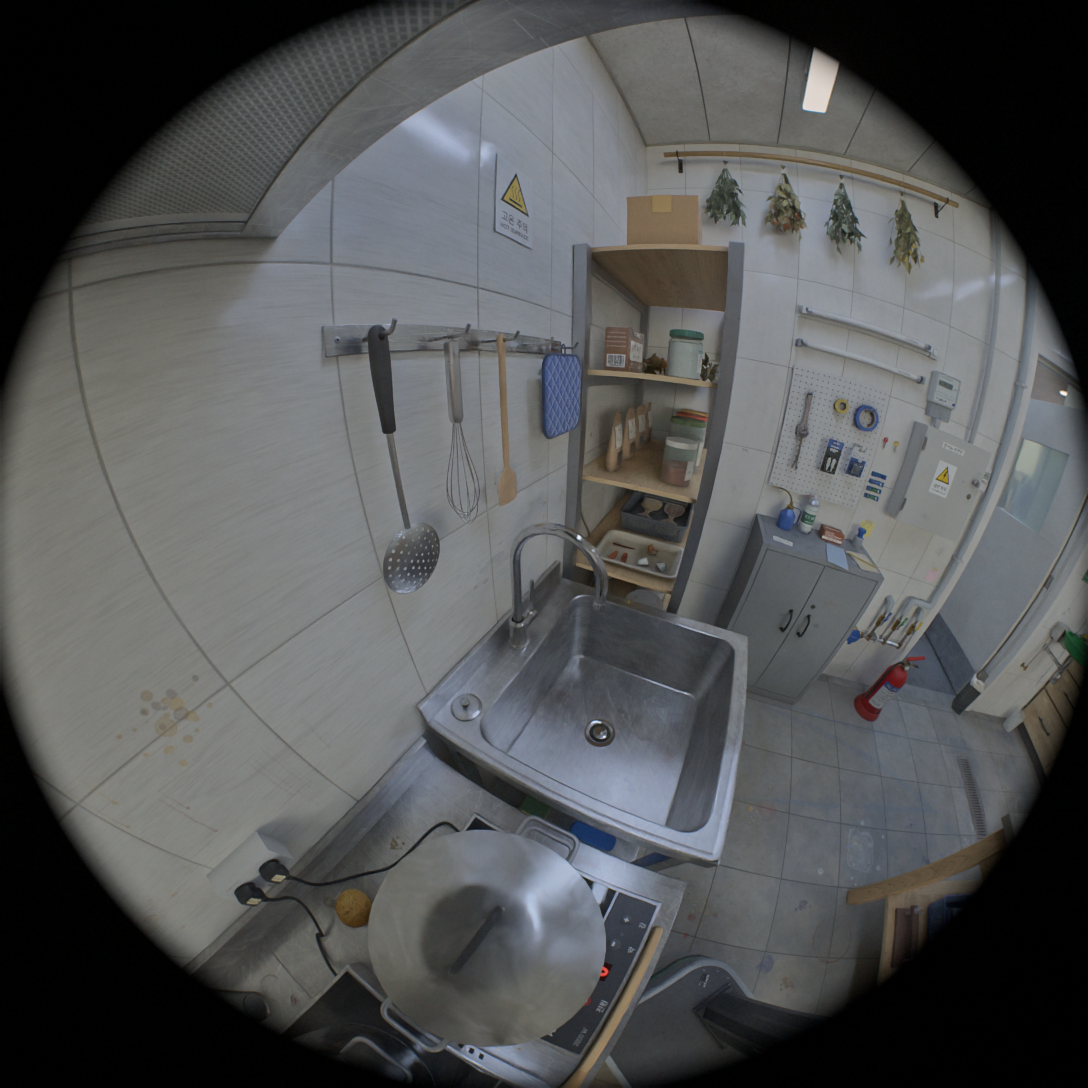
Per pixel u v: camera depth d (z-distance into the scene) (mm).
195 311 136
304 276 206
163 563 168
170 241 86
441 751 667
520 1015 105
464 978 134
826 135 343
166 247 86
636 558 1087
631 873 395
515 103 268
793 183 596
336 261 226
